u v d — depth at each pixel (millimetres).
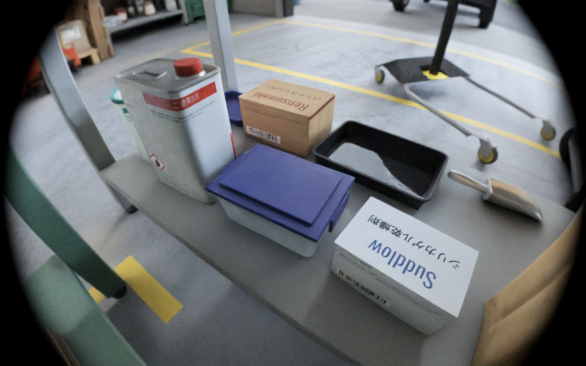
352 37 2158
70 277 383
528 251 412
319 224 363
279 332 496
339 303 363
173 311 522
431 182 536
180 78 375
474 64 1734
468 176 560
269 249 430
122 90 400
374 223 362
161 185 546
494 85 1447
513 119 1134
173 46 2060
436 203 502
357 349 318
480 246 425
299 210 375
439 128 1050
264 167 448
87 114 512
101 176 603
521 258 403
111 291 503
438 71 1222
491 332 285
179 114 364
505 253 412
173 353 461
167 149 443
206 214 486
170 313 519
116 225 689
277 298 370
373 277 328
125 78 395
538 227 449
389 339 325
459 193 521
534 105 1275
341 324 342
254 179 425
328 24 2568
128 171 582
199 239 445
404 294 305
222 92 418
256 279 391
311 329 338
